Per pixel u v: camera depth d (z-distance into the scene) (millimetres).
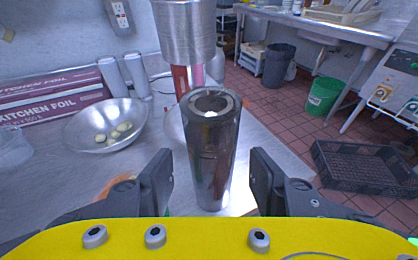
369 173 1369
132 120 550
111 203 62
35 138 525
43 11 554
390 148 1398
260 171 92
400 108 1223
